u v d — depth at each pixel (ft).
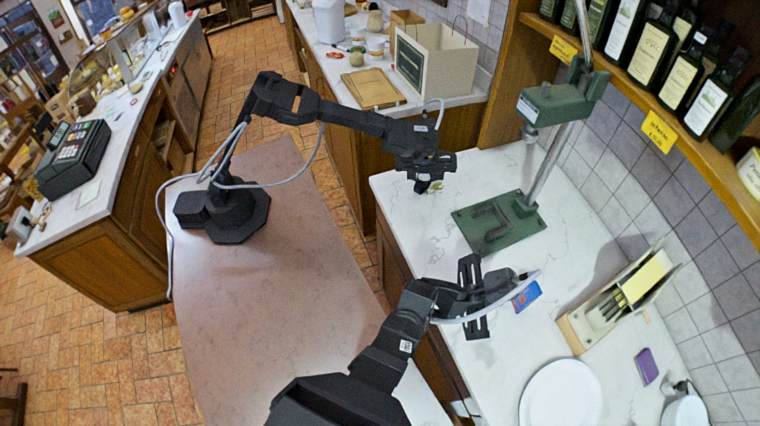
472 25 3.518
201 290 2.079
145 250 3.524
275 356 1.822
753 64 0.723
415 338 1.009
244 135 7.833
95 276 3.301
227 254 2.283
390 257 3.300
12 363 3.100
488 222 2.525
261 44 11.926
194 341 1.824
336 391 0.646
